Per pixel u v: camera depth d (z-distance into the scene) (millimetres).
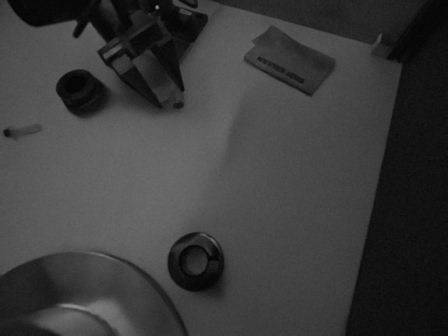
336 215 339
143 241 334
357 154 374
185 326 291
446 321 173
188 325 294
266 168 370
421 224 236
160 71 451
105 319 275
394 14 1685
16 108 429
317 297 301
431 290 196
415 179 273
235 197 354
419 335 190
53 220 349
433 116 287
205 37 481
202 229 338
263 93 424
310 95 419
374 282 272
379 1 1741
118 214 350
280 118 403
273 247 326
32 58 475
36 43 491
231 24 493
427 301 196
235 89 429
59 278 291
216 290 308
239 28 488
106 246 333
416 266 222
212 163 376
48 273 294
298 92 423
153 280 306
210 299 304
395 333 214
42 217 352
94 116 417
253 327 291
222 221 342
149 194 360
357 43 463
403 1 1733
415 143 301
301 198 350
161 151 387
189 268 319
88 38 491
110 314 275
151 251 329
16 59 475
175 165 377
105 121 412
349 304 297
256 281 311
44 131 409
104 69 458
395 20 1662
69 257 300
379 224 308
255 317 295
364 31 1631
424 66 357
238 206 349
